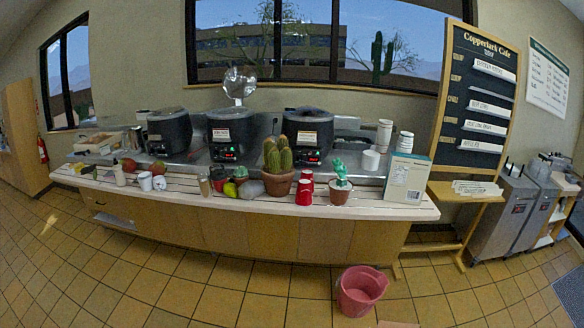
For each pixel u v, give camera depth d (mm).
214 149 1247
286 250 1485
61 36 1489
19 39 1335
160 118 1240
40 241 1408
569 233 1181
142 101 1716
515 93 919
